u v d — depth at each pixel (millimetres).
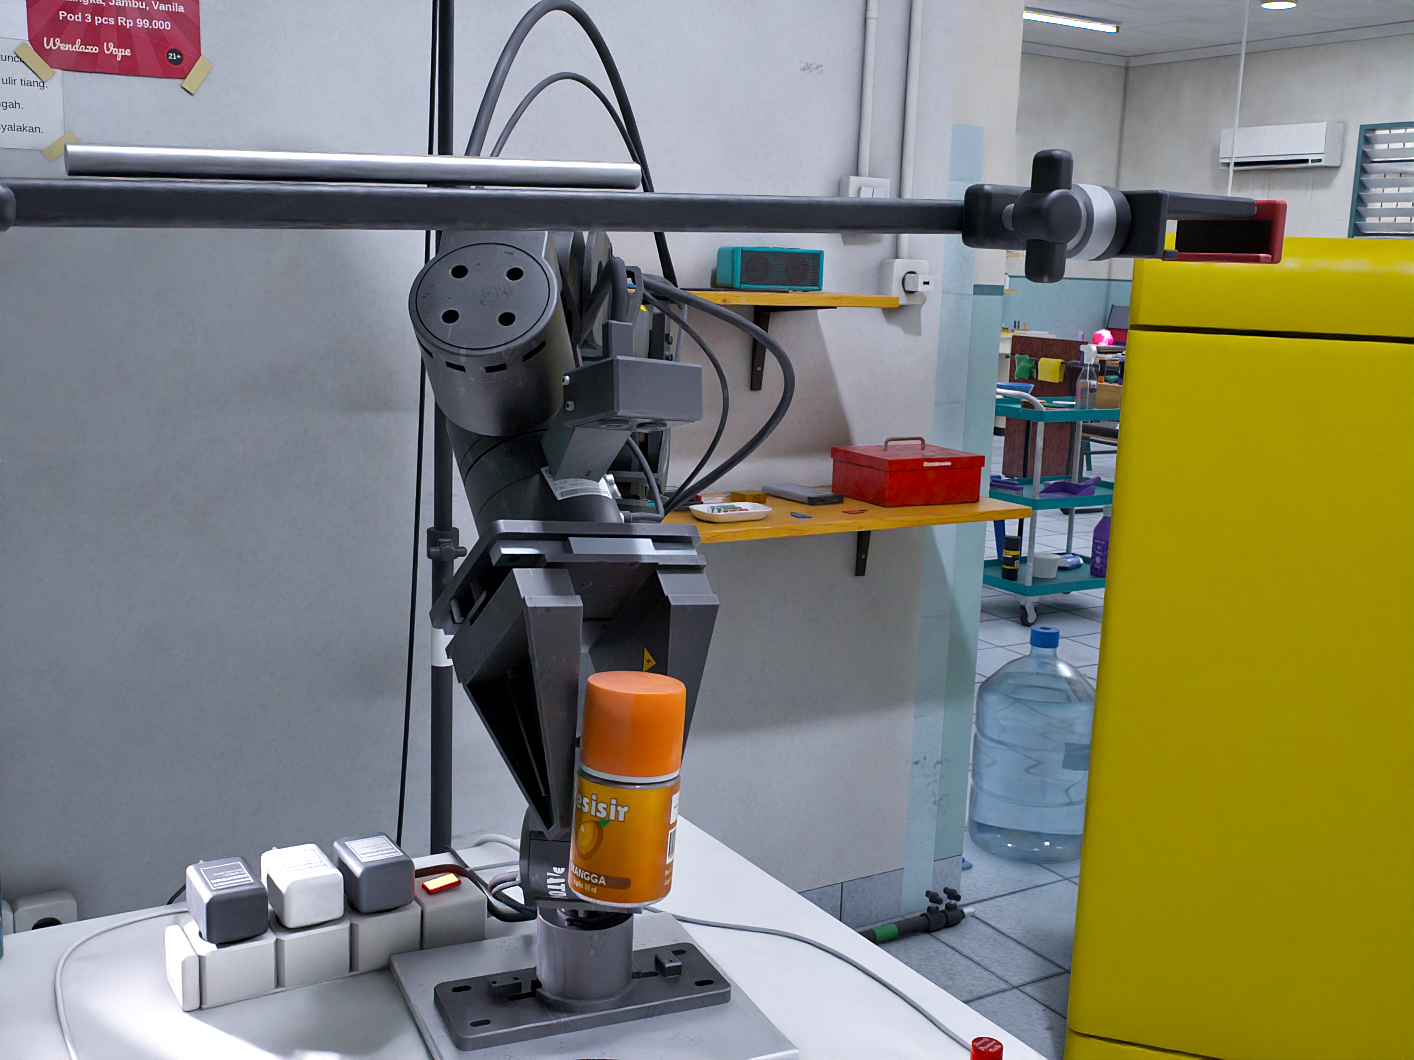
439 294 586
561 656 577
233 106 1963
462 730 2298
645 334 892
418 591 2220
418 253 2131
